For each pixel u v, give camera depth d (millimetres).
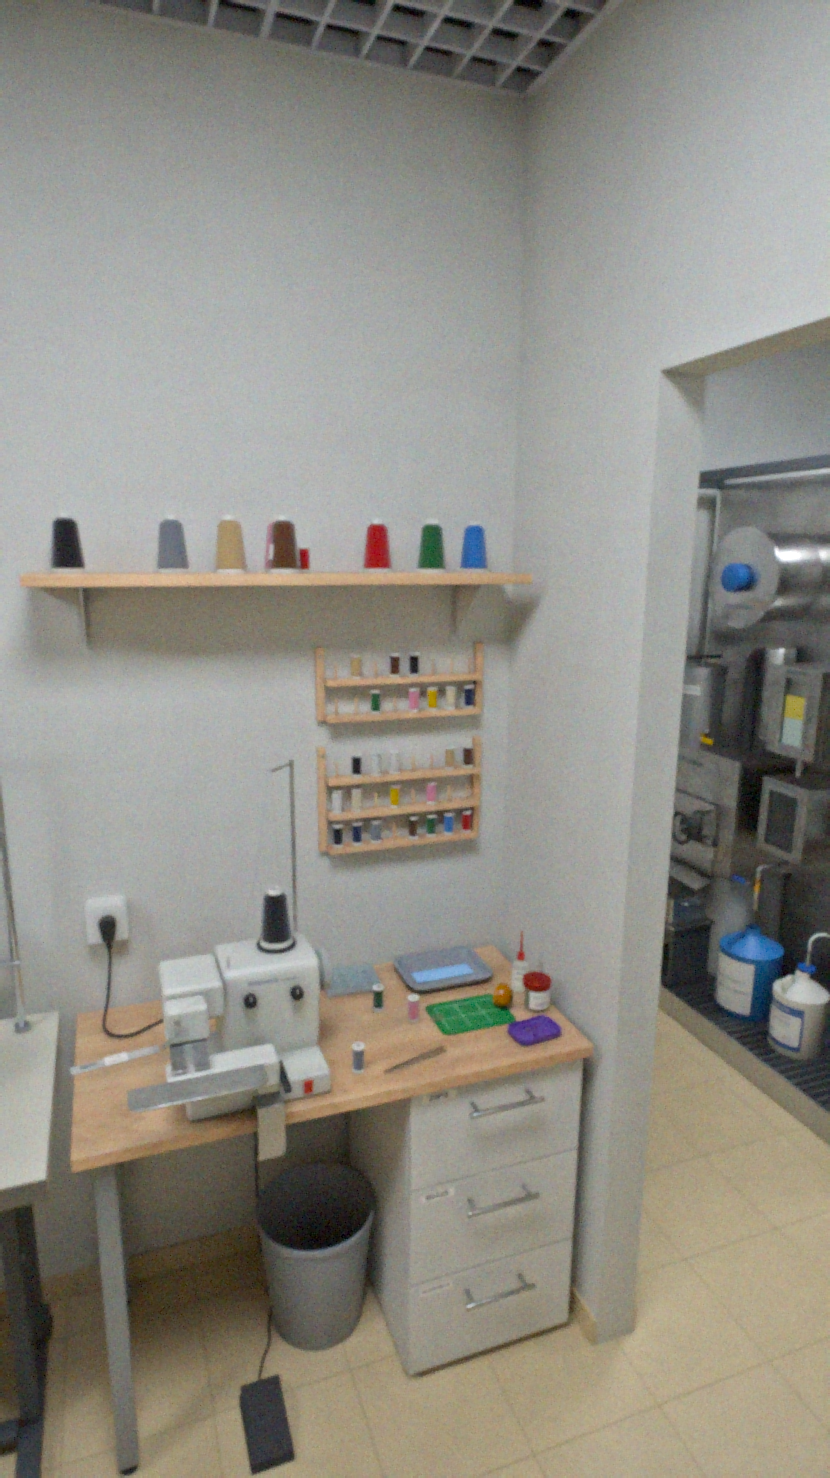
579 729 1819
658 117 1440
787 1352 1927
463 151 1819
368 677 1976
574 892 1887
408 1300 1801
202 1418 1771
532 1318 1929
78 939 1887
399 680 1968
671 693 1633
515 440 1996
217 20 1600
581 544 1761
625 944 1724
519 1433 1745
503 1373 1873
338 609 1934
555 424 1826
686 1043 3144
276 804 1980
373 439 1881
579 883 1864
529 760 2047
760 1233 2264
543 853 2012
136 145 1610
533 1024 1861
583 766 1814
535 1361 1901
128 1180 2050
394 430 1893
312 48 1659
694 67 1350
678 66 1385
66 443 1674
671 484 1537
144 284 1663
